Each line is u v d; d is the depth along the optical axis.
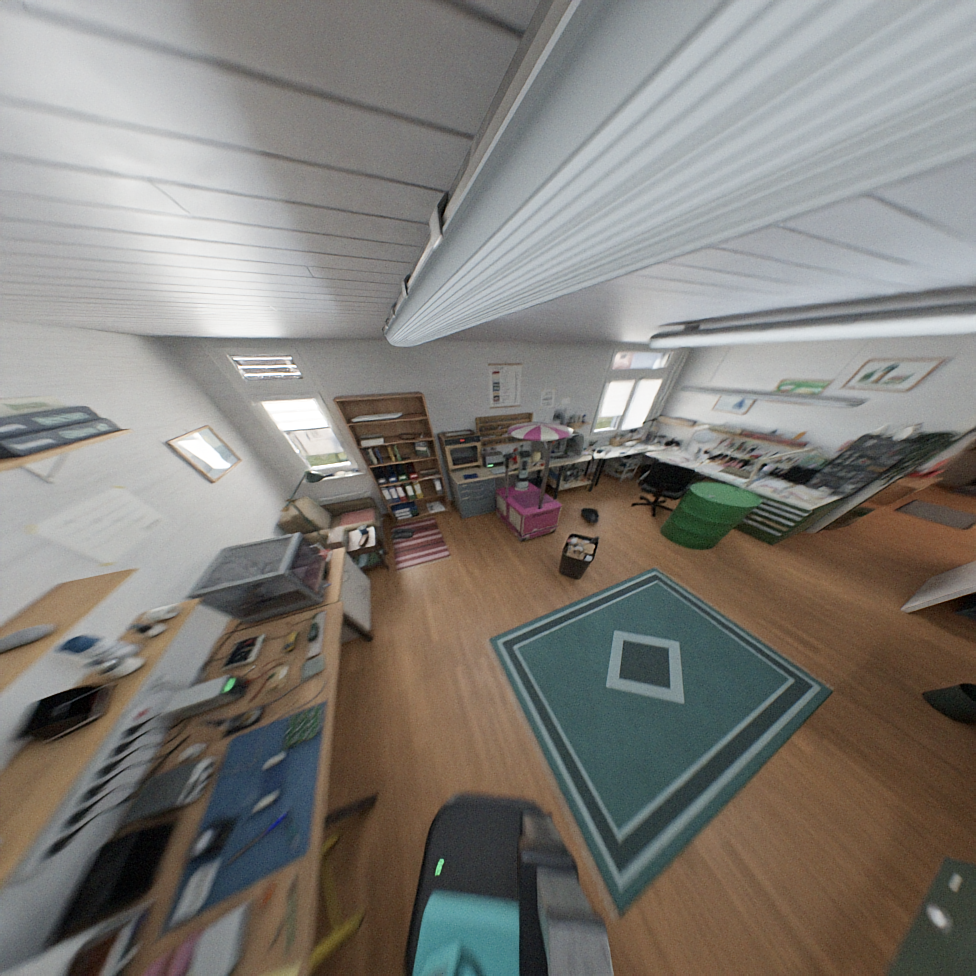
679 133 0.089
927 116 0.073
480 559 2.757
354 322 1.199
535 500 2.898
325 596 1.614
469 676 1.738
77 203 0.292
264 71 0.163
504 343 2.616
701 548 2.832
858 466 2.548
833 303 0.923
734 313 1.108
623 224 0.132
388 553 2.842
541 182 0.135
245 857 0.764
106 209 0.304
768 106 0.075
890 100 0.069
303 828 0.810
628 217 0.127
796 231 0.385
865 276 0.610
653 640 1.938
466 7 0.136
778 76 0.070
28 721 0.694
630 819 1.188
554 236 0.156
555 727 1.488
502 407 3.098
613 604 2.226
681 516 2.775
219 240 0.384
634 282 0.629
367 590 2.274
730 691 1.636
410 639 1.975
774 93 0.072
